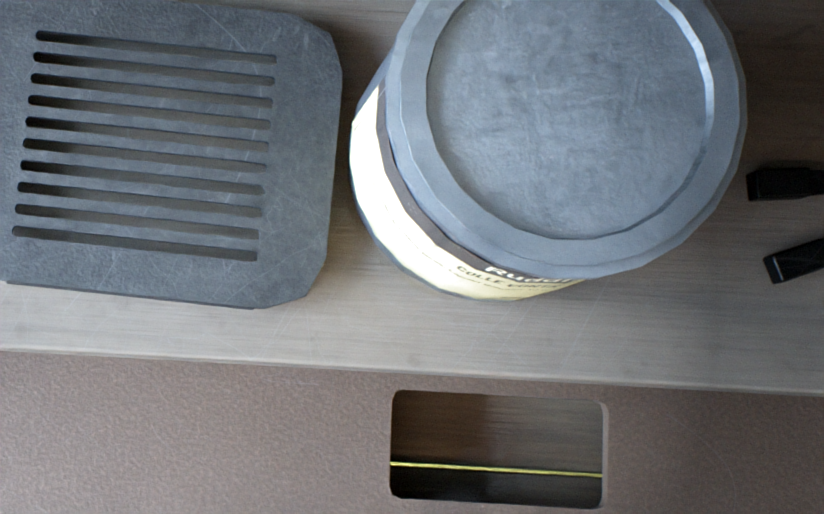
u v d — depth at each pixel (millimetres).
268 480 622
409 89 359
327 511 620
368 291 439
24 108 436
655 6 365
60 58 448
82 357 629
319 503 621
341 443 624
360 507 621
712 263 440
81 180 433
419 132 358
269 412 626
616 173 360
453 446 667
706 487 622
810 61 448
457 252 376
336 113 435
